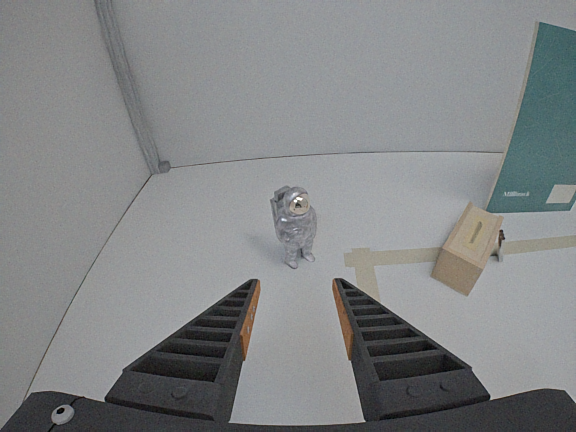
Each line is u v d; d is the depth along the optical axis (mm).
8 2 174
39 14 218
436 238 325
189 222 396
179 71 410
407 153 491
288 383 217
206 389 69
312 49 388
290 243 280
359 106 446
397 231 342
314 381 217
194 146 504
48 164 269
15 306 211
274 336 254
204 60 400
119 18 343
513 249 293
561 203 322
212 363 81
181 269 328
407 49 376
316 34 372
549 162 282
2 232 204
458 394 61
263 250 341
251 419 195
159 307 287
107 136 384
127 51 381
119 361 236
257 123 474
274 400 207
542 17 299
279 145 501
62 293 282
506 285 258
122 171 428
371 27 359
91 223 349
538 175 297
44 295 253
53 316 262
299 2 340
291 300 283
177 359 82
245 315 114
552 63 205
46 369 223
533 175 299
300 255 329
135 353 244
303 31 370
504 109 419
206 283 309
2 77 190
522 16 307
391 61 391
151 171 518
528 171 296
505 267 276
